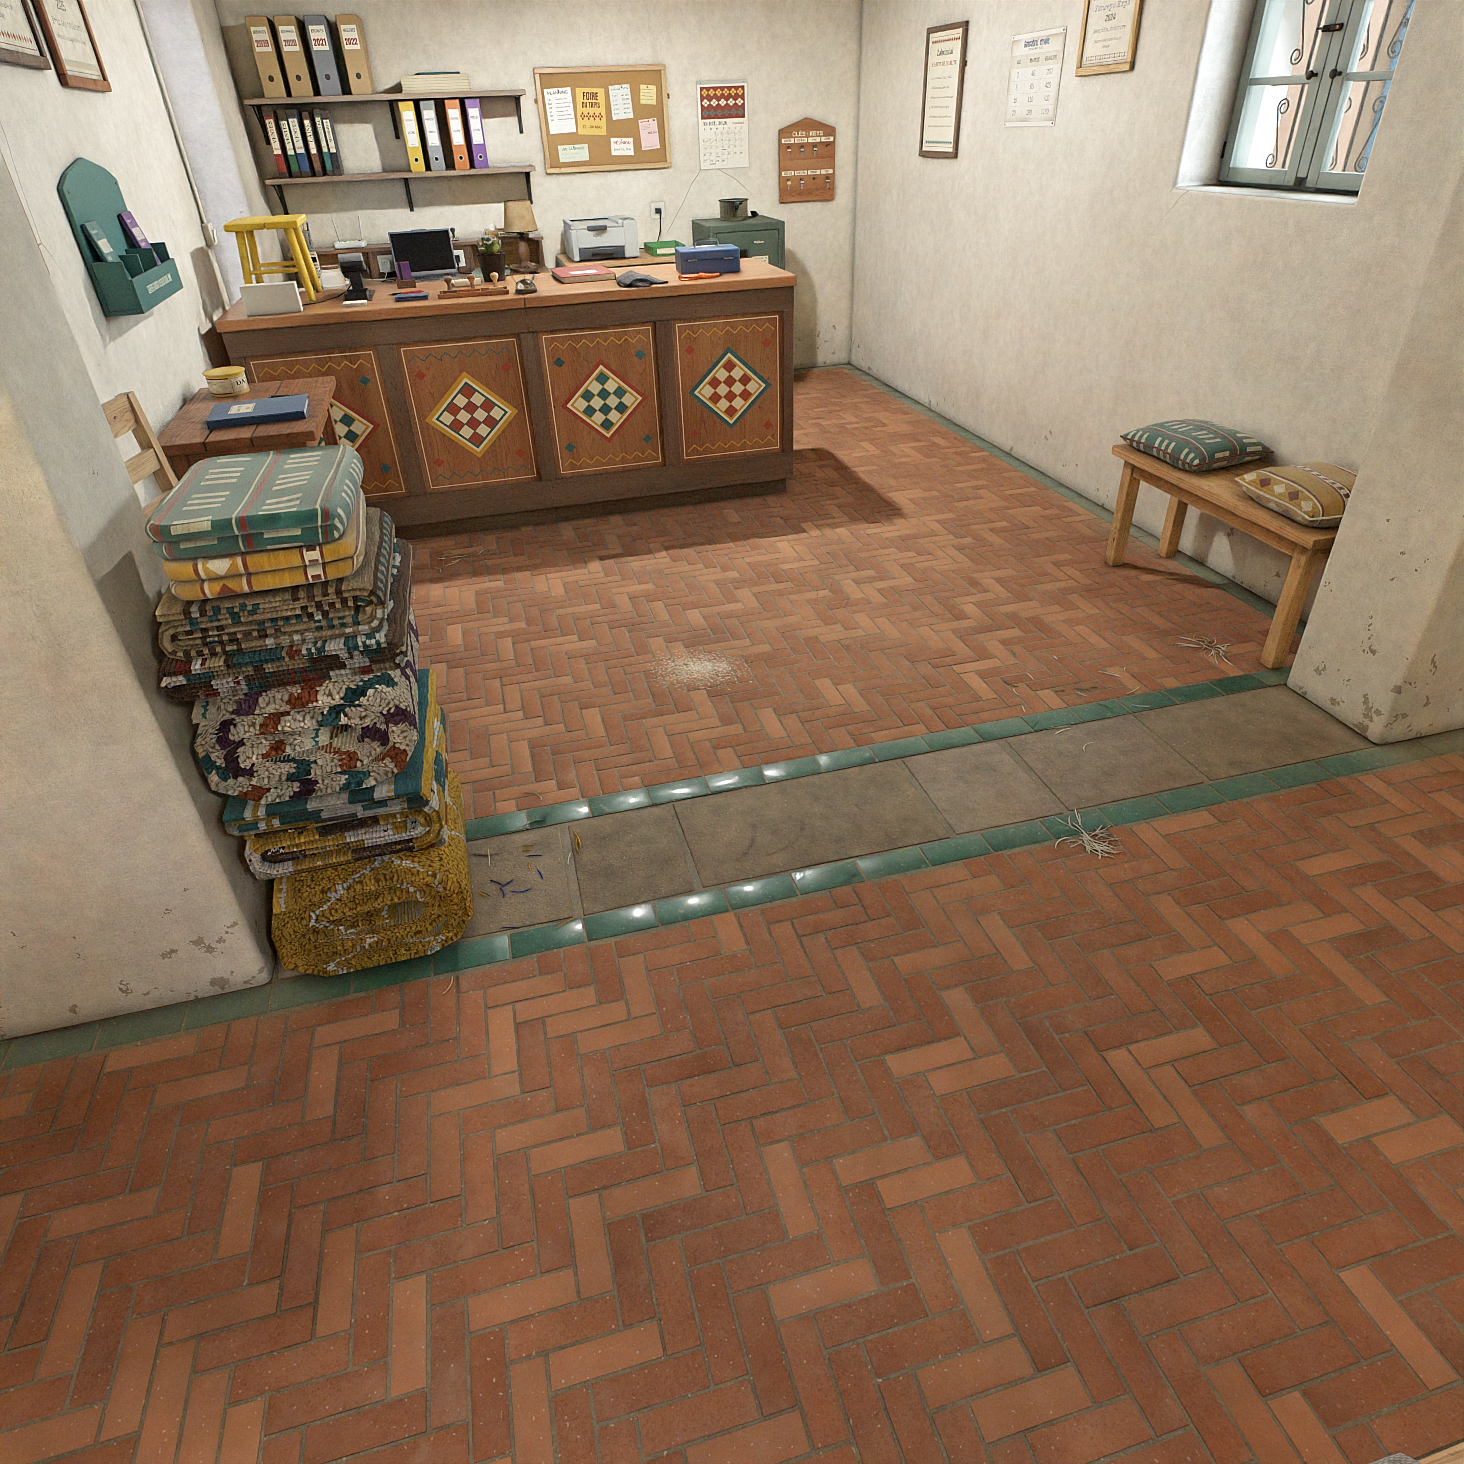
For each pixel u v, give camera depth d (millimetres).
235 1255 1477
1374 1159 1543
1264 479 2768
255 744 1633
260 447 2708
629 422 3945
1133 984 1864
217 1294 1429
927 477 4436
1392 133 2538
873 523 3974
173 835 1709
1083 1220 1475
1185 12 3145
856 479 4450
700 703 2808
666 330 3777
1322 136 2923
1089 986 1863
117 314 2507
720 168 5630
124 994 1864
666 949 1985
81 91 2628
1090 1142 1585
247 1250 1482
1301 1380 1282
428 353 3605
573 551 3828
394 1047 1799
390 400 3644
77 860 1685
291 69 4669
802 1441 1244
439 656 3112
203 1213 1536
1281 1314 1352
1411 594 2339
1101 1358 1313
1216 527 3416
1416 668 2381
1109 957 1924
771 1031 1799
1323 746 2514
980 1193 1518
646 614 3322
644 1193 1538
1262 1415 1251
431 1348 1354
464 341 3616
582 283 3795
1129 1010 1813
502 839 2308
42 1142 1655
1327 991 1834
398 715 1672
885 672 2924
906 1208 1502
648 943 2002
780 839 2271
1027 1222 1476
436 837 1853
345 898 1867
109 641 1502
